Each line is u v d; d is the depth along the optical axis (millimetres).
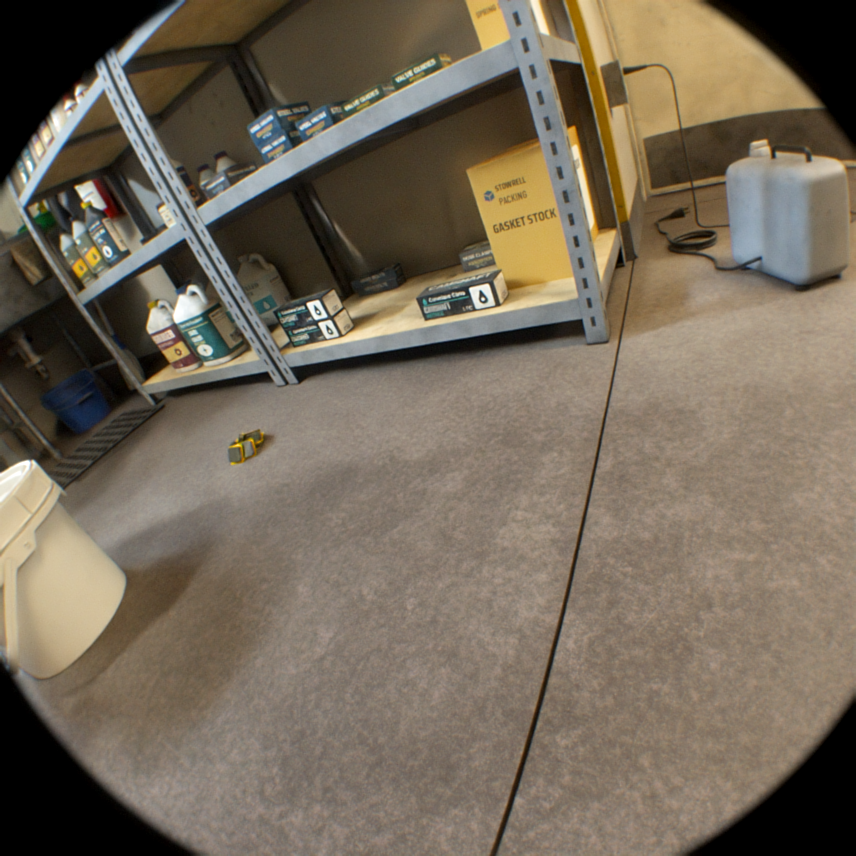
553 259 865
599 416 644
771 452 473
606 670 360
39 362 1802
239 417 1219
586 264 731
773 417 512
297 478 821
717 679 318
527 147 784
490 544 523
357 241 1406
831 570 343
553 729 336
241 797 366
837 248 647
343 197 1323
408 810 320
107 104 1020
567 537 491
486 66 597
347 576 566
